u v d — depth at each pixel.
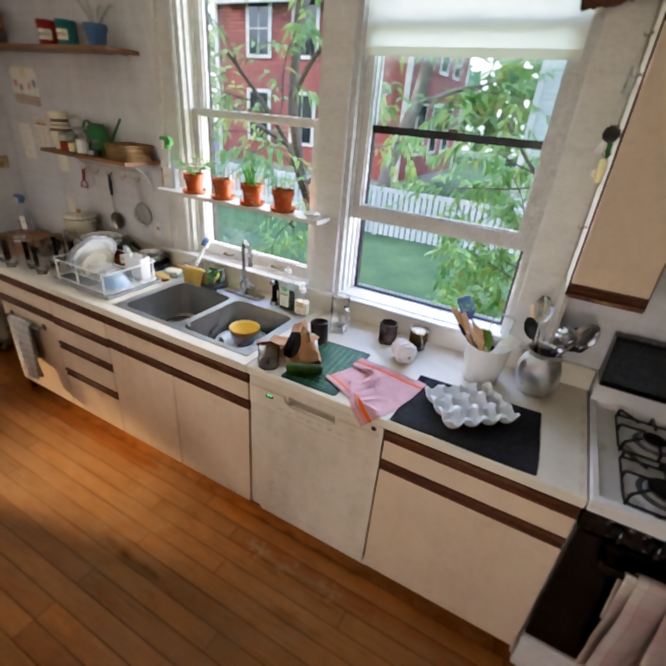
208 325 2.104
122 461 2.392
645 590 1.143
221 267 2.458
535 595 1.448
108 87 2.387
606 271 1.268
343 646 1.649
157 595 1.764
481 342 1.564
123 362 2.171
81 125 2.579
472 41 1.504
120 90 2.353
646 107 1.090
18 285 2.416
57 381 2.626
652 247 1.192
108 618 1.673
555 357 1.585
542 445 1.402
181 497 2.206
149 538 1.989
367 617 1.751
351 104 1.773
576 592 1.340
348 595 1.824
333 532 1.863
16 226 3.177
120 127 2.457
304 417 1.657
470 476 1.395
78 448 2.453
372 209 1.949
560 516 1.289
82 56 2.394
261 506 2.178
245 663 1.574
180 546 1.965
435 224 1.836
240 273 2.404
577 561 1.296
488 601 1.564
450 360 1.854
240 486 2.076
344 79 1.730
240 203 2.067
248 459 1.960
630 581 1.160
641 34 1.266
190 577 1.841
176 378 1.997
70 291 2.186
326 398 1.551
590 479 1.277
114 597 1.745
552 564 1.368
